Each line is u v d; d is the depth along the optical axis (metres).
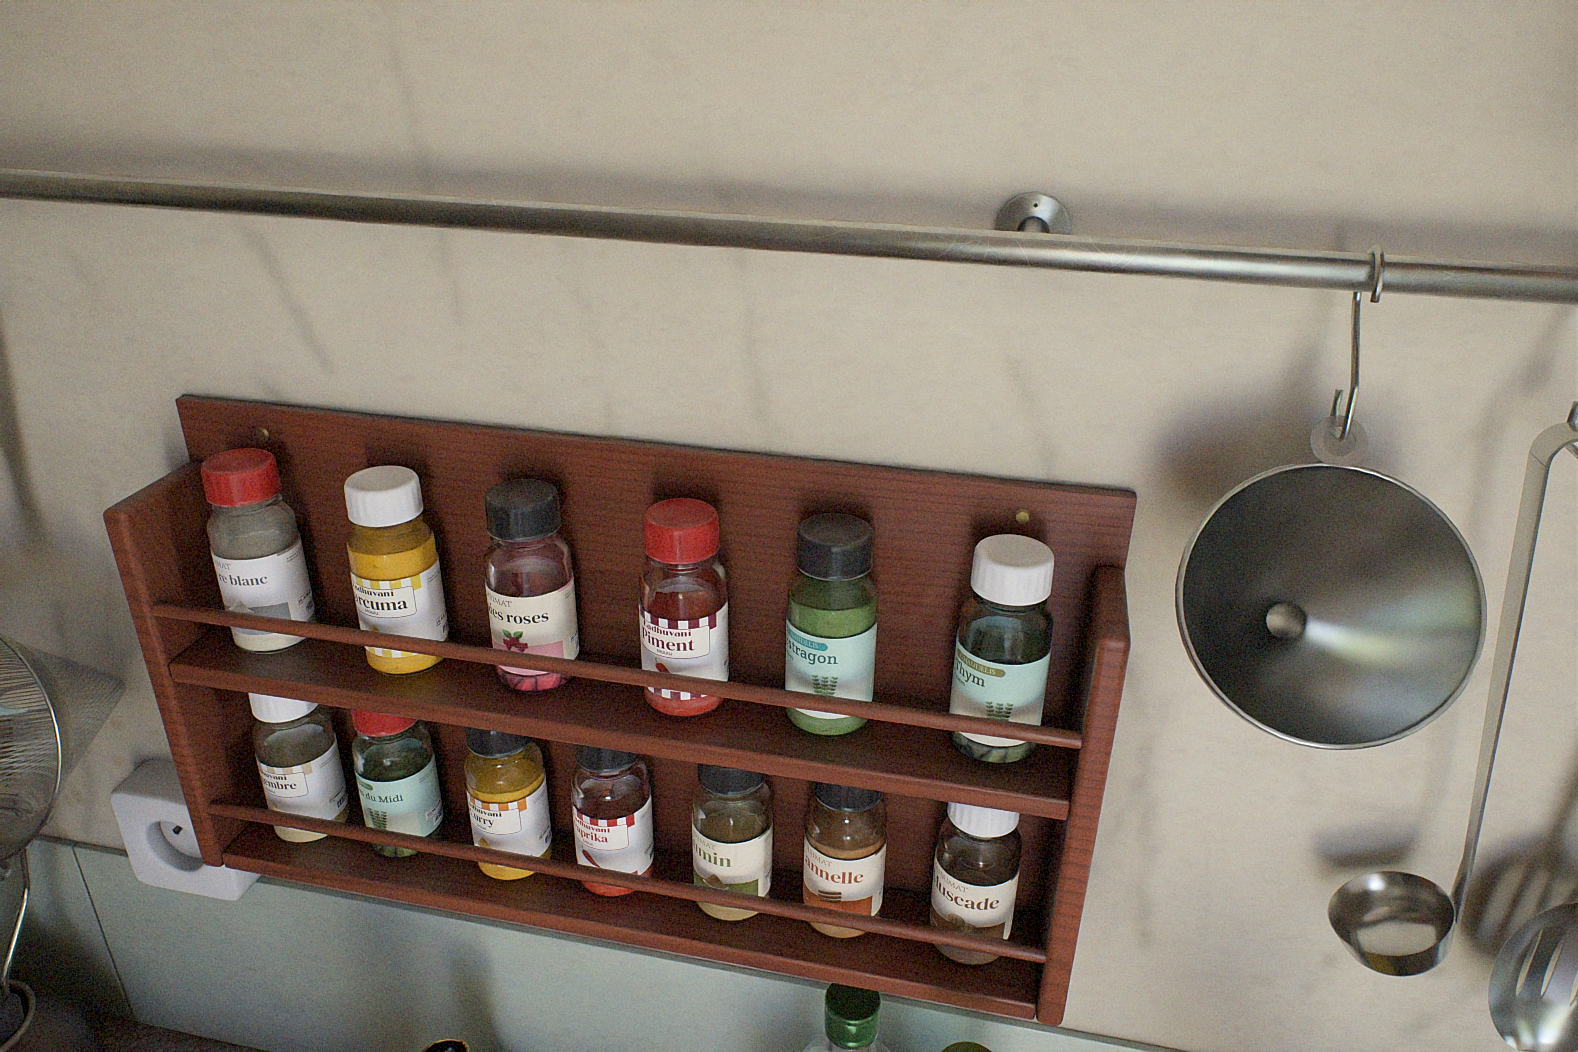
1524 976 0.549
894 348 0.514
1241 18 0.427
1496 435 0.474
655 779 0.649
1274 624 0.521
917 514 0.538
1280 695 0.445
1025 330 0.497
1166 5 0.431
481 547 0.602
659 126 0.493
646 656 0.554
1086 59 0.445
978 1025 0.684
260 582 0.587
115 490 0.652
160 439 0.628
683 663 0.545
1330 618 0.472
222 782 0.656
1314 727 0.428
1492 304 0.452
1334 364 0.476
